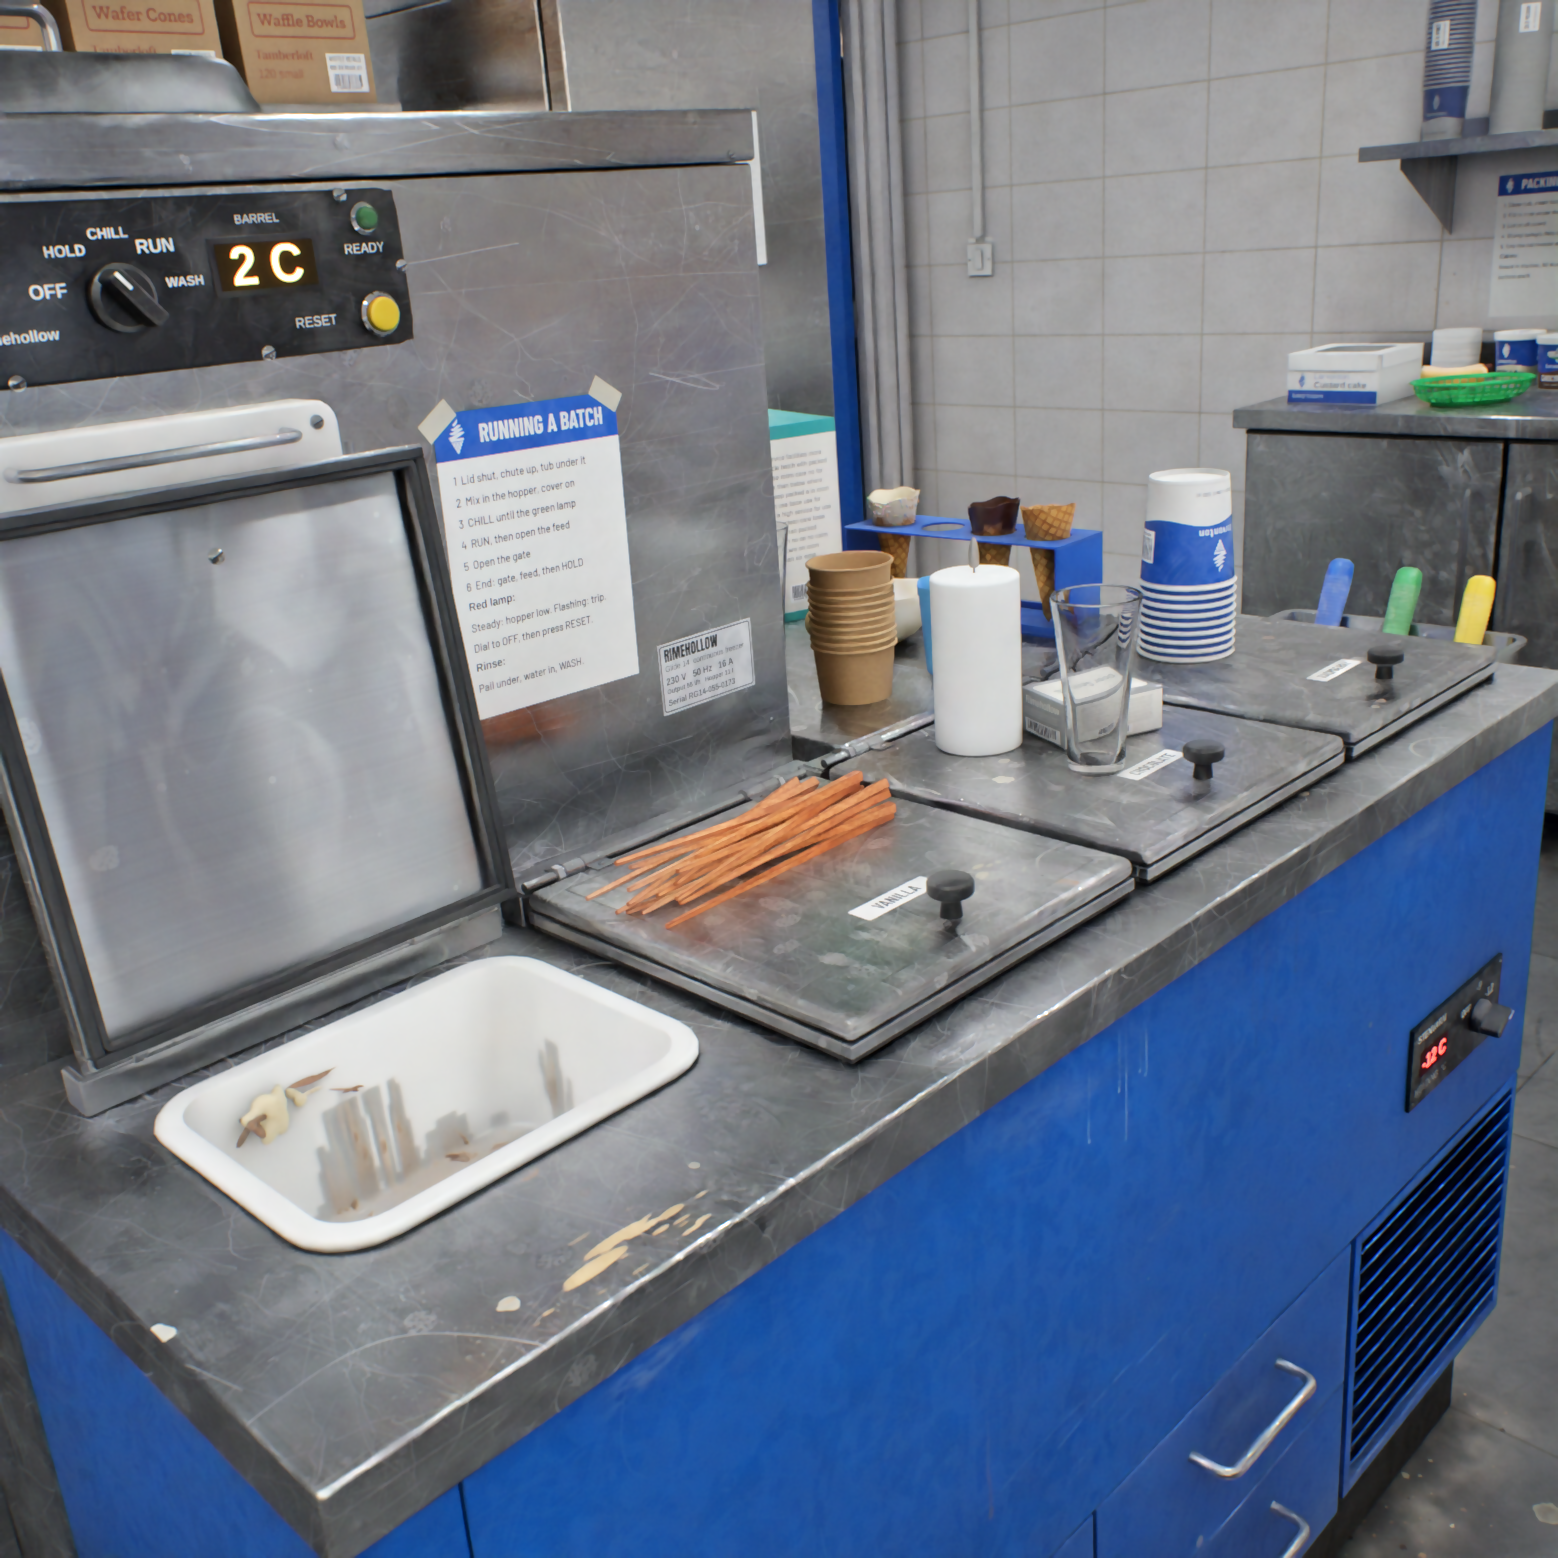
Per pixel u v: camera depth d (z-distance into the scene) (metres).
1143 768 1.261
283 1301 0.750
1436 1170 1.558
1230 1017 1.155
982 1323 0.987
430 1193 0.812
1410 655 1.500
